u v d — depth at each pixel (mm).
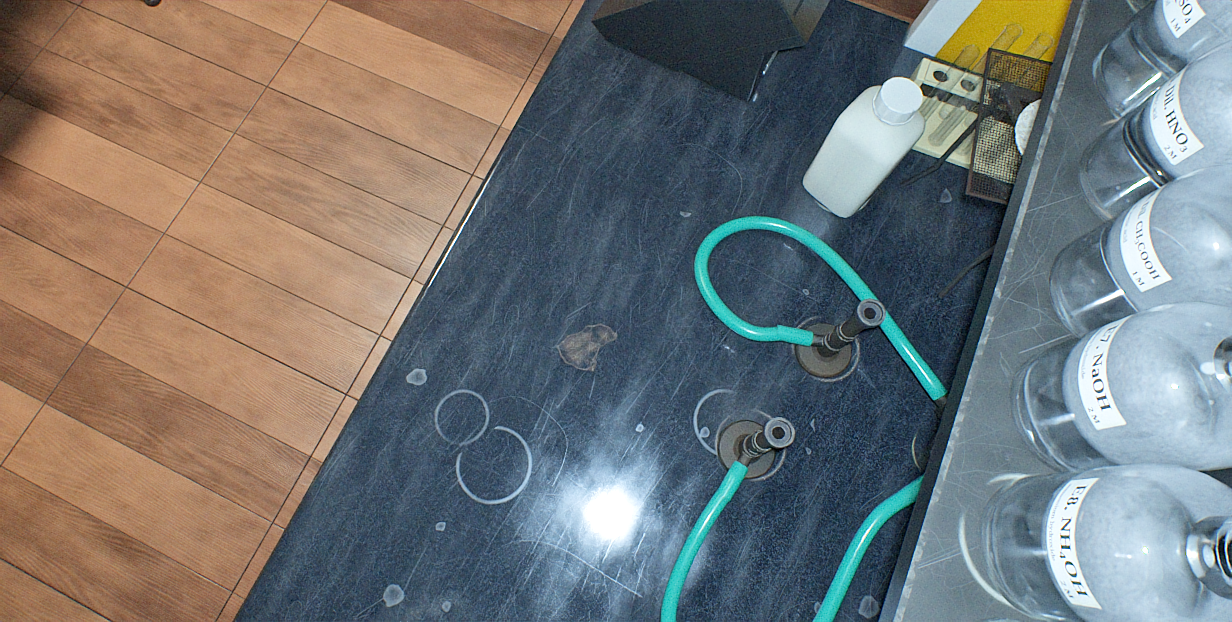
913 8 1864
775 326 758
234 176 1720
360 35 1845
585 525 696
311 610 673
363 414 731
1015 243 383
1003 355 397
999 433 384
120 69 1816
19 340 1595
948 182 810
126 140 1752
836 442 720
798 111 839
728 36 751
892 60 861
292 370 1571
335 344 1589
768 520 696
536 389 738
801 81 852
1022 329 402
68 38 1846
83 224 1683
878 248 785
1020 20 776
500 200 805
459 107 1777
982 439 383
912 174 813
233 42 1840
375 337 1594
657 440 721
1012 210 409
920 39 849
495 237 791
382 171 1723
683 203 803
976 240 787
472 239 791
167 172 1725
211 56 1827
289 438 1525
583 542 691
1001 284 376
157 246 1664
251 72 1812
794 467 712
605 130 833
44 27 1857
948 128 785
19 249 1664
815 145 825
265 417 1539
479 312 764
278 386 1560
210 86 1799
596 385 739
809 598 674
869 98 679
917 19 859
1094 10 469
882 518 641
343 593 678
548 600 675
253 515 1476
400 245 1663
